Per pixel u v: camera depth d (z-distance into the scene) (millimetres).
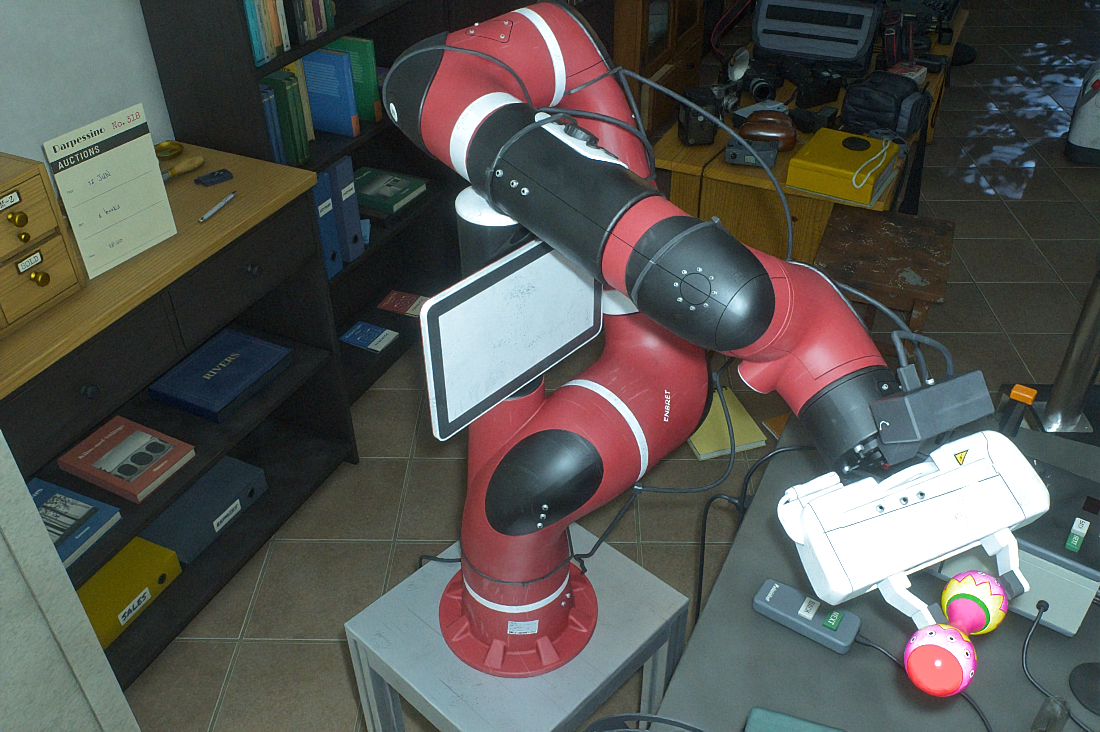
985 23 5585
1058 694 1021
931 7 4081
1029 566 1046
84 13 2041
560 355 1072
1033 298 3296
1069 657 1057
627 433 1035
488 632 1226
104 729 1746
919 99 3075
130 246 1862
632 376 1075
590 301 1075
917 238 2854
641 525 2478
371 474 2636
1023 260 3493
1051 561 1027
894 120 3117
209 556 2303
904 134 3123
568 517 1049
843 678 1040
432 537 2452
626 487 1067
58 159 1678
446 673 1221
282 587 2327
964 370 2980
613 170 781
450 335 913
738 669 1050
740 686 1033
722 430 2730
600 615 1291
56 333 1671
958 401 676
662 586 1329
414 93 914
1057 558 1021
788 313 737
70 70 2046
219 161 2209
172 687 2107
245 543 2335
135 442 2132
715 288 709
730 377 2963
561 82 994
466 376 957
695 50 4592
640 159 1050
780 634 1086
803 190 2869
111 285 1793
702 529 1444
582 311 1070
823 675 1043
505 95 883
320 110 2549
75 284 1771
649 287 735
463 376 953
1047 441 1338
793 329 751
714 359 3036
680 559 2387
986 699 1017
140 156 1817
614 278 764
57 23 1989
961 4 5869
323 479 2534
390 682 1265
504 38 957
